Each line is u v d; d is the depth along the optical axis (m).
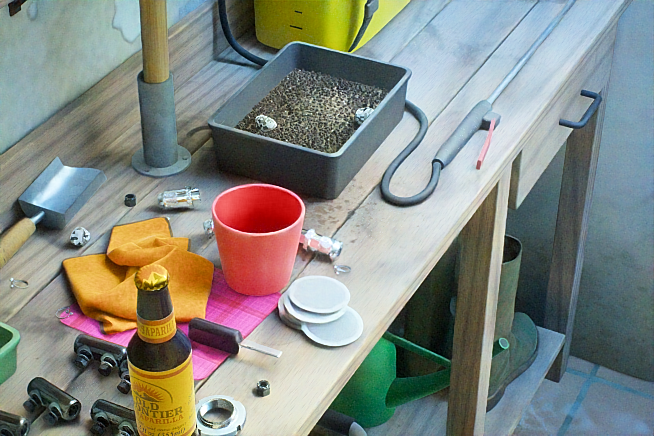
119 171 1.751
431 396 2.460
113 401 1.401
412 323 2.379
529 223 2.616
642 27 2.280
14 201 1.639
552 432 2.569
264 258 1.492
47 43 1.670
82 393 1.410
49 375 1.432
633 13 2.274
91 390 1.414
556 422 2.591
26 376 1.430
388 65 1.832
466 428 2.150
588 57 2.046
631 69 2.332
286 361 1.452
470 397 2.108
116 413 1.354
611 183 2.477
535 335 2.549
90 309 1.505
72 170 1.709
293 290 1.515
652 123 2.369
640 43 2.298
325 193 1.689
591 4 2.148
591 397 2.648
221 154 1.731
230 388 1.417
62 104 1.736
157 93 1.684
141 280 1.195
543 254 2.640
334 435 2.393
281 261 1.507
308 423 1.391
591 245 2.573
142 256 1.547
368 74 1.853
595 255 2.581
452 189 1.720
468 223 1.925
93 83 1.787
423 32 2.067
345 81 1.861
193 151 1.793
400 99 1.817
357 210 1.682
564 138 2.082
